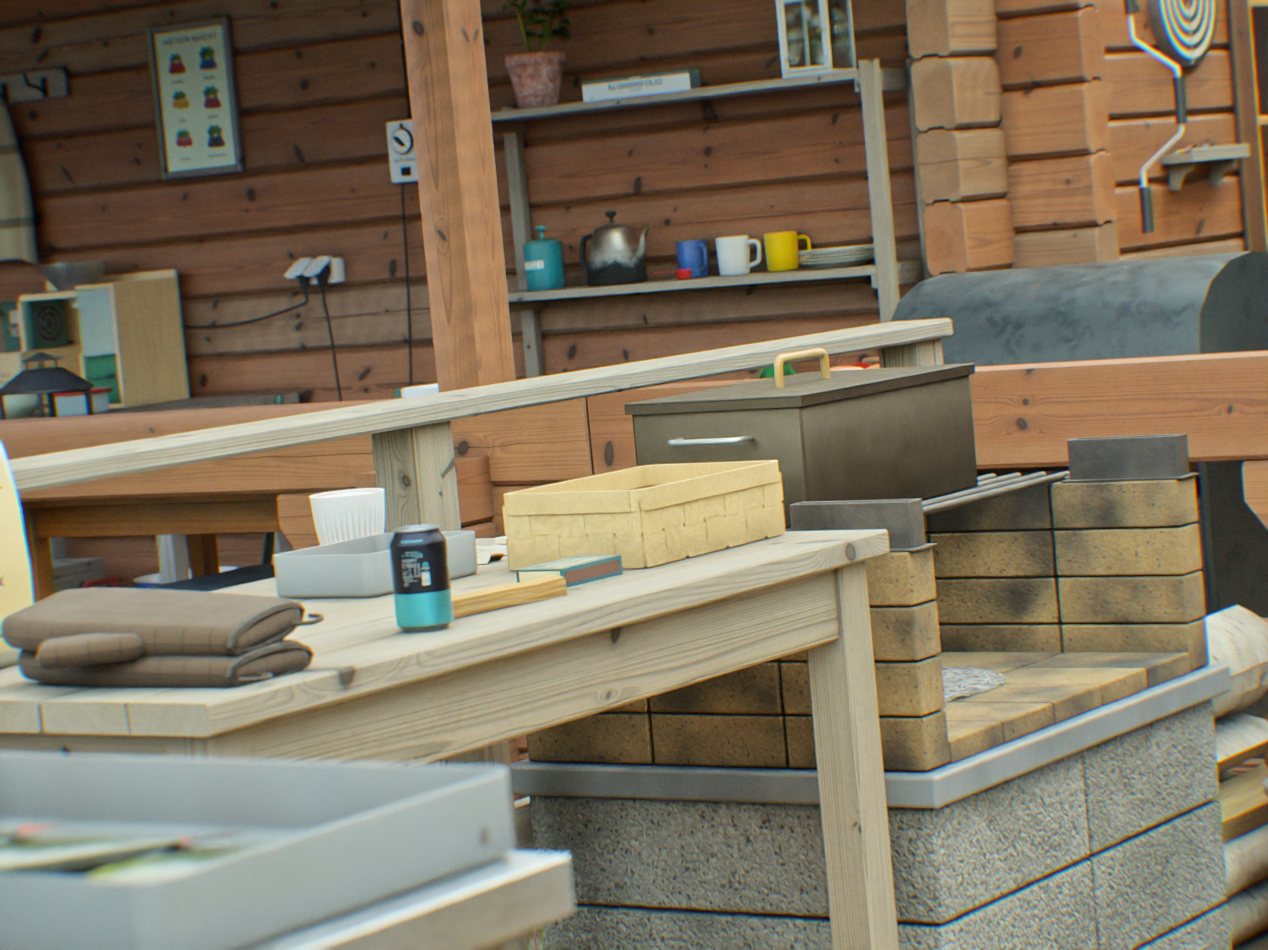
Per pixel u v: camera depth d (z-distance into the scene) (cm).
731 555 378.0
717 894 421.6
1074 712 432.7
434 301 607.6
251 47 894.7
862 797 388.5
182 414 646.7
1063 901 428.3
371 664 313.1
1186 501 461.7
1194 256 584.3
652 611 351.1
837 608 386.9
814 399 428.3
